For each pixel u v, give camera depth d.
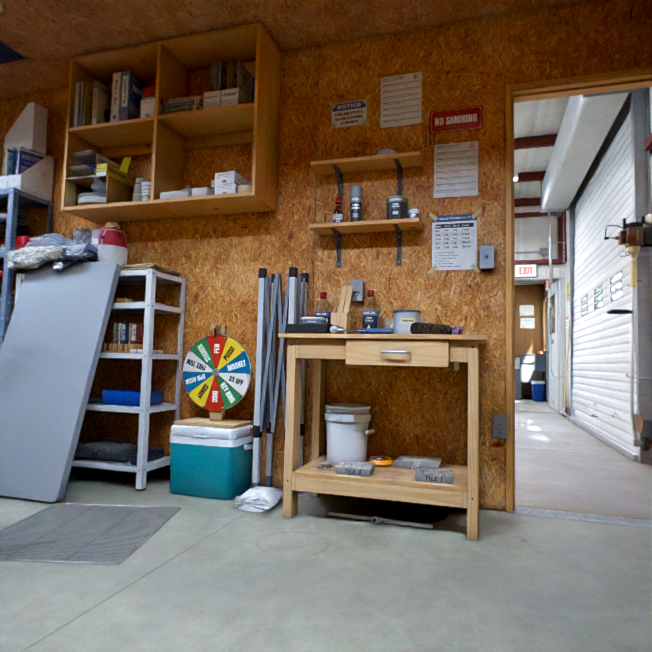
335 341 2.234
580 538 2.066
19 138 3.236
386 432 2.606
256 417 2.592
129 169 3.206
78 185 3.073
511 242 2.497
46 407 2.543
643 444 3.569
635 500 2.687
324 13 2.621
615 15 2.438
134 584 1.548
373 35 2.787
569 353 7.467
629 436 4.074
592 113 4.361
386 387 2.624
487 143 2.569
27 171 3.170
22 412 2.574
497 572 1.705
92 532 1.996
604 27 2.448
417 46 2.715
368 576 1.648
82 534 1.971
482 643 1.267
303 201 2.840
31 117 3.207
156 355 2.745
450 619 1.383
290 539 1.972
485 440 2.463
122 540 1.906
